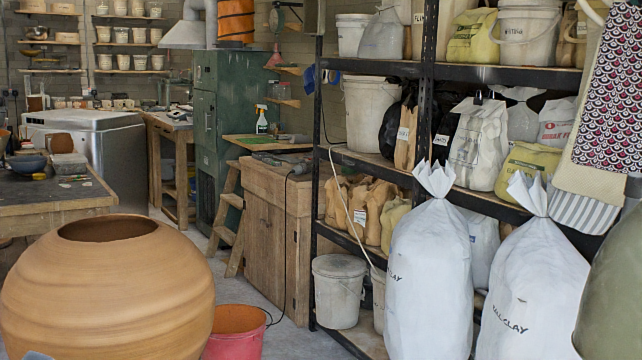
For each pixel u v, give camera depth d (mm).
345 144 3111
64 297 1432
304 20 3002
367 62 2630
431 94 2268
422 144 2340
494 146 2127
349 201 2907
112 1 5880
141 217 1782
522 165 1969
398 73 2442
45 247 1543
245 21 4459
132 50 6065
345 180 2988
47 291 1445
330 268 3039
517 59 1966
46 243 1559
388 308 1938
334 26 3791
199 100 4638
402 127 2487
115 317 1437
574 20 1860
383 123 2712
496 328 1638
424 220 1960
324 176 3290
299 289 3304
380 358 2807
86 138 4470
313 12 2916
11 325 1473
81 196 3039
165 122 4989
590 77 1550
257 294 3803
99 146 4512
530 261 1571
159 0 6094
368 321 3186
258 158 3690
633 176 866
